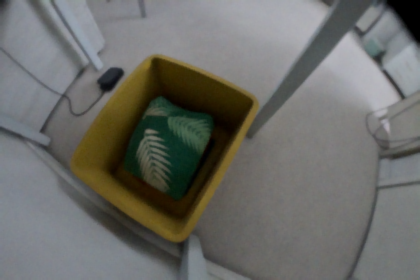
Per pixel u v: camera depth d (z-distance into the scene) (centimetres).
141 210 39.2
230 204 59.5
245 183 60.5
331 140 63.4
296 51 70.6
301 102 65.5
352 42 79.8
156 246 48.4
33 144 54.7
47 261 15.6
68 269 17.5
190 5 75.1
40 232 19.5
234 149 37.2
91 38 55.8
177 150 44.4
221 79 39.6
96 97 64.7
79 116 63.5
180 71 43.0
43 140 57.3
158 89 55.7
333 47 15.0
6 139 36.3
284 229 58.4
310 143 62.9
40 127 60.1
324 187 60.6
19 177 27.2
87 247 26.1
